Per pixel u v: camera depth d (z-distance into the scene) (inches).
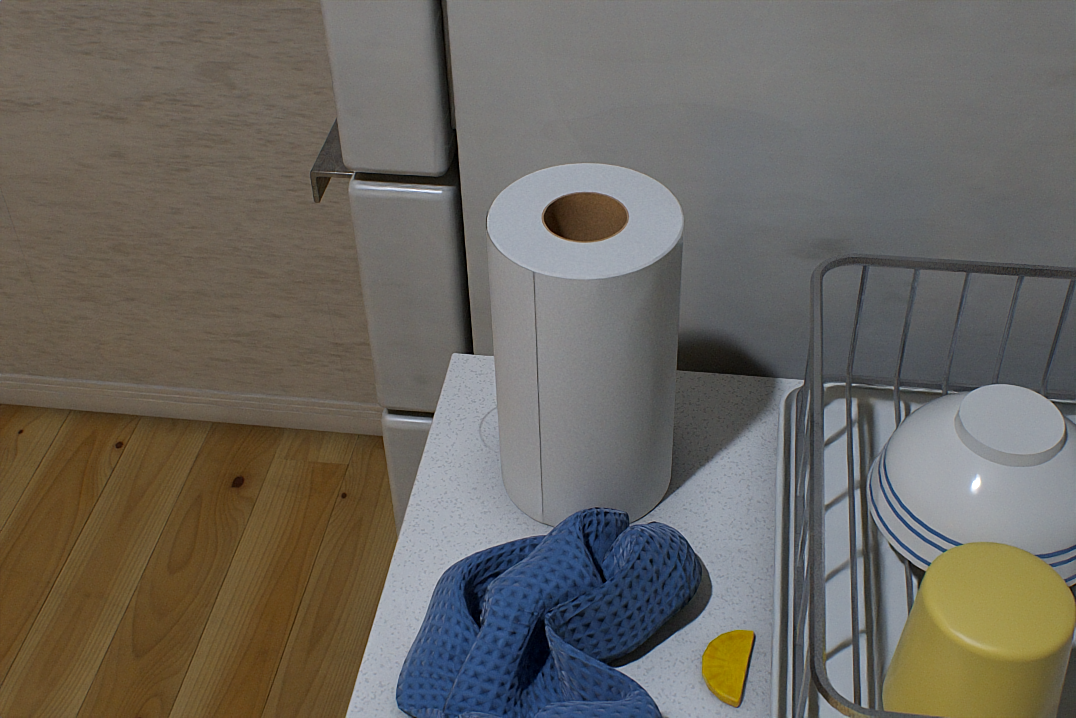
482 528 28.04
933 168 29.41
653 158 30.28
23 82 66.03
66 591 70.26
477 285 33.38
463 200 31.81
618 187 25.57
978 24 27.15
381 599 26.76
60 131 67.62
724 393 30.84
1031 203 29.62
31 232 72.22
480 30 28.85
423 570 27.26
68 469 76.79
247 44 62.82
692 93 29.09
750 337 33.19
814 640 20.31
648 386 25.78
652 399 26.12
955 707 21.29
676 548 25.67
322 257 70.42
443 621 25.10
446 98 30.58
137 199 69.72
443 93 30.30
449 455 29.63
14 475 76.56
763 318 32.75
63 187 69.91
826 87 28.53
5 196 70.87
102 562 71.64
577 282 23.67
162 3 62.07
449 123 31.11
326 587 69.96
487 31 28.84
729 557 27.29
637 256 23.98
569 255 24.06
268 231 69.83
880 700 24.52
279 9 61.40
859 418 29.89
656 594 25.12
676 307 25.46
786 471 28.70
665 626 26.07
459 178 32.50
